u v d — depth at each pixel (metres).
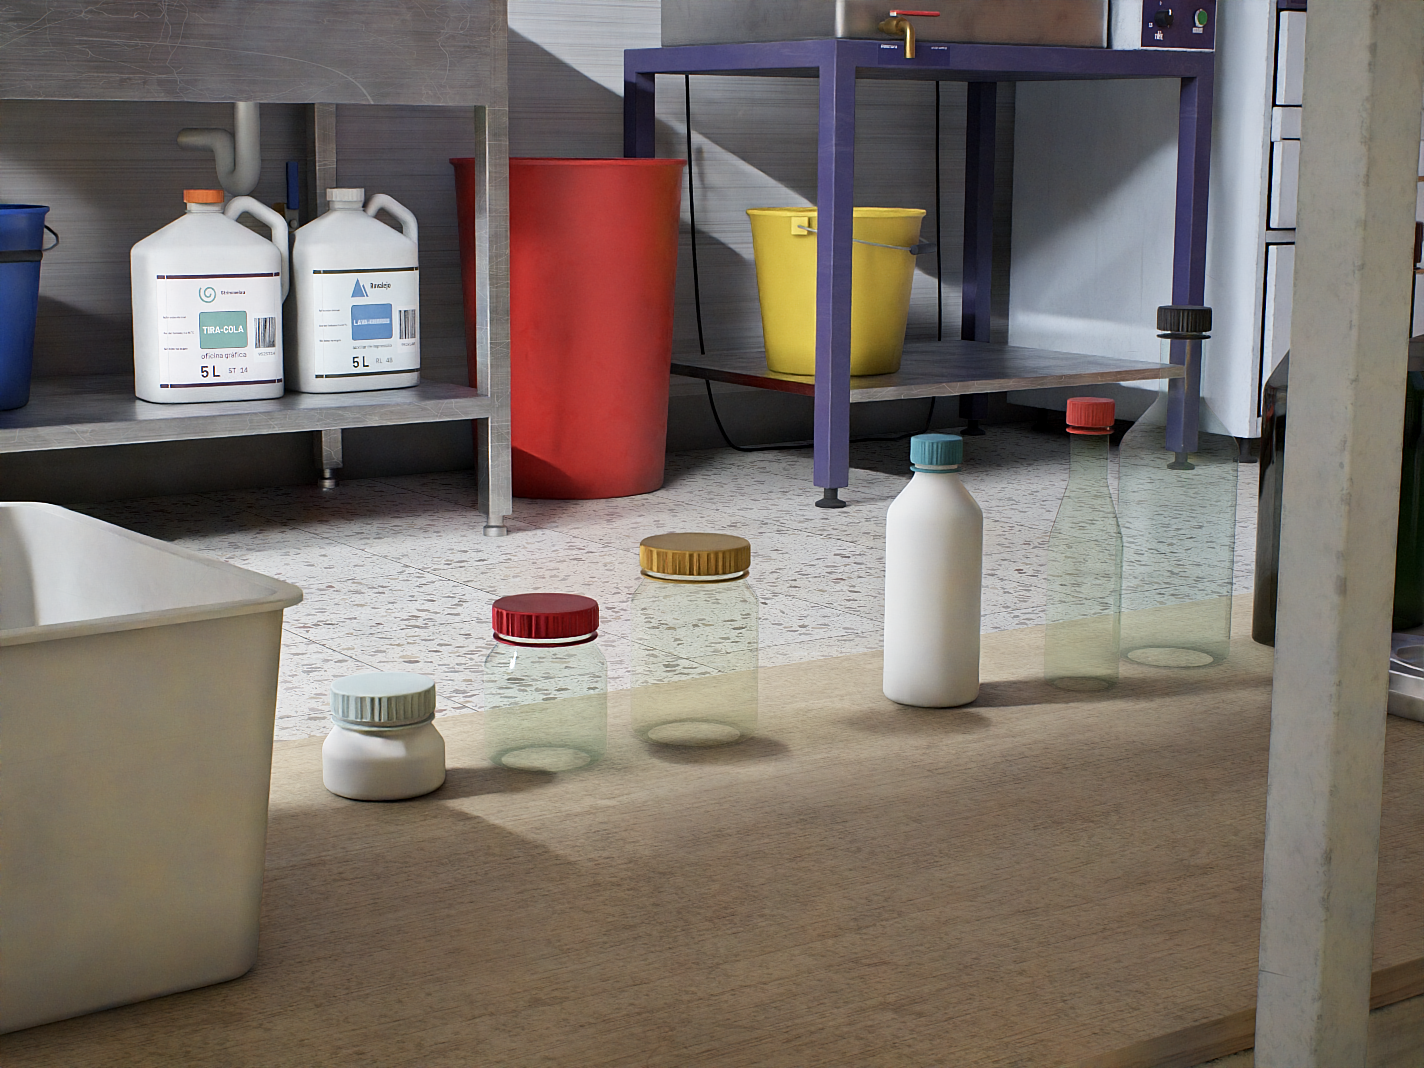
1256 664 1.605
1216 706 1.485
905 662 1.473
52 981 0.936
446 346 3.829
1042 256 4.353
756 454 4.097
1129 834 1.212
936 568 1.456
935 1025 0.950
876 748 1.378
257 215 3.153
